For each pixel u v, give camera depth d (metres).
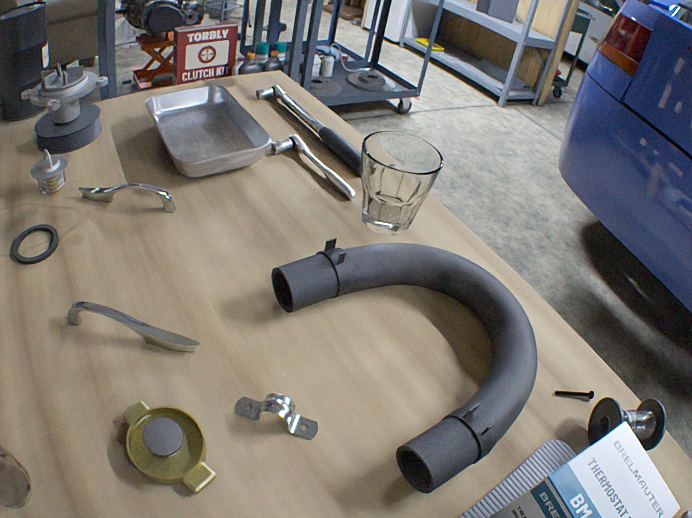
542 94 3.295
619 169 1.184
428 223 0.532
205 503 0.264
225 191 0.511
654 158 1.059
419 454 0.279
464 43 3.751
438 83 3.216
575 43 4.756
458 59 3.505
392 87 2.540
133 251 0.418
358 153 0.574
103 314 0.327
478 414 0.308
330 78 2.540
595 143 1.259
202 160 0.481
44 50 1.934
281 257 0.449
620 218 1.236
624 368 1.477
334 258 0.398
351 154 0.574
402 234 0.508
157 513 0.249
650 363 1.515
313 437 0.318
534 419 0.358
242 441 0.305
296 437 0.316
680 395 1.408
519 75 3.401
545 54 3.119
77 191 0.468
